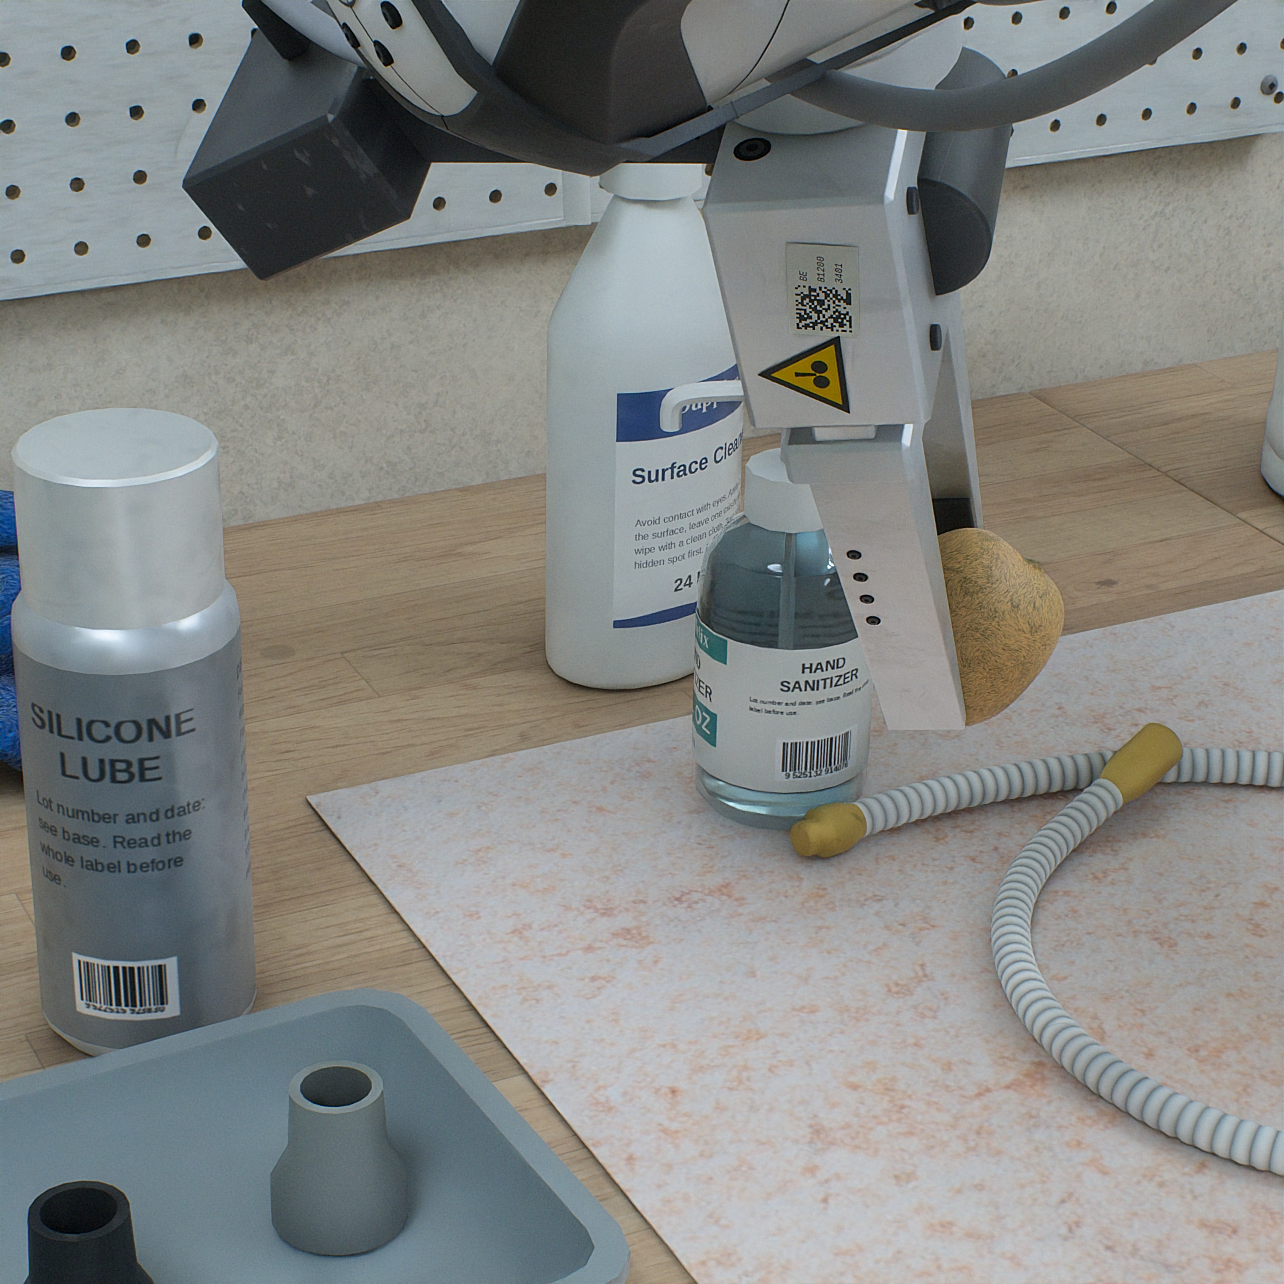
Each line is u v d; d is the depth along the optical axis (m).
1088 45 0.430
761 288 0.636
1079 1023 0.914
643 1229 0.819
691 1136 0.856
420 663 1.138
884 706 0.755
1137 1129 0.864
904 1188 0.835
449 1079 0.833
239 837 0.875
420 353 1.279
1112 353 1.454
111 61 1.142
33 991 0.922
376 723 1.092
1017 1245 0.813
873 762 1.068
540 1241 0.788
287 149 0.661
